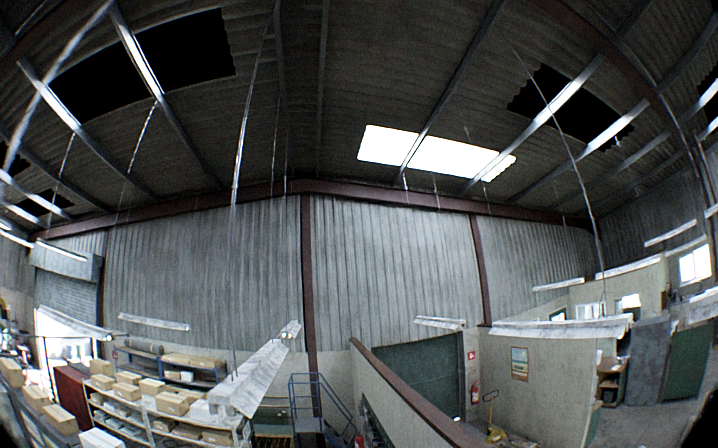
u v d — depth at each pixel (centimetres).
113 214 462.1
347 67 300.9
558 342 261.7
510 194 582.0
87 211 438.2
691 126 154.5
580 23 129.6
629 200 503.5
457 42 244.1
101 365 199.4
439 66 279.6
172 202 499.3
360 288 497.3
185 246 480.8
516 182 519.5
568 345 240.5
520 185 532.3
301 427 331.0
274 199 547.2
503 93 300.7
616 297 367.0
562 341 254.4
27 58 85.7
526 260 565.2
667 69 122.2
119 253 443.1
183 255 471.4
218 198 518.6
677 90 131.8
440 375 469.4
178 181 469.5
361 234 542.6
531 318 505.0
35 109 150.1
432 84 310.4
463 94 316.0
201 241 490.6
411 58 275.8
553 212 613.6
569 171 440.6
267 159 492.2
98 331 144.7
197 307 436.6
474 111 347.2
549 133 347.8
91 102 216.0
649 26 97.0
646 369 145.3
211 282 463.1
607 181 439.3
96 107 224.1
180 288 443.8
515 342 359.9
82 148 269.4
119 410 152.7
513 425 292.3
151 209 485.0
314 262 508.7
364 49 271.5
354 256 523.4
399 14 222.9
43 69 119.1
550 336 133.3
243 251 496.4
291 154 463.3
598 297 428.5
